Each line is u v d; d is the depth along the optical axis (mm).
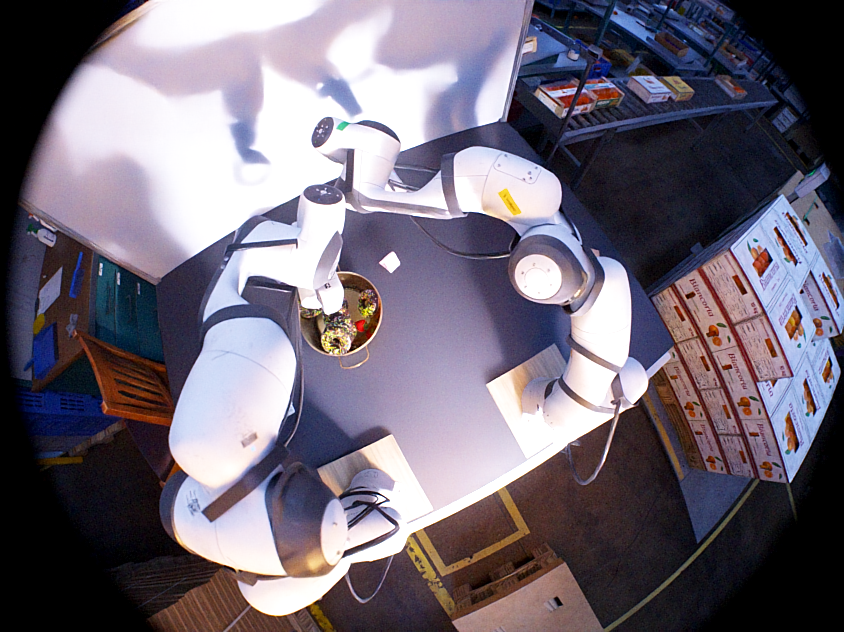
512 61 958
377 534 431
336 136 491
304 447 830
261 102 697
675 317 1211
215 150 740
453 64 887
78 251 958
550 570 1031
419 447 837
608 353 444
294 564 181
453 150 1198
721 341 971
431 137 1201
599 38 1247
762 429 807
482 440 843
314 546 193
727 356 953
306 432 845
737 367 908
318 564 190
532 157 1194
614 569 1212
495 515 1375
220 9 400
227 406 209
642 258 1867
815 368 814
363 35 659
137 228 759
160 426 1006
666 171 2180
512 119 1917
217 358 233
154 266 945
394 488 749
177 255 987
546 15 3350
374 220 1080
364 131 496
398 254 1035
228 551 178
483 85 1034
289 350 302
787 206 909
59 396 891
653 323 954
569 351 927
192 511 190
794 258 812
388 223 1076
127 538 1163
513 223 465
